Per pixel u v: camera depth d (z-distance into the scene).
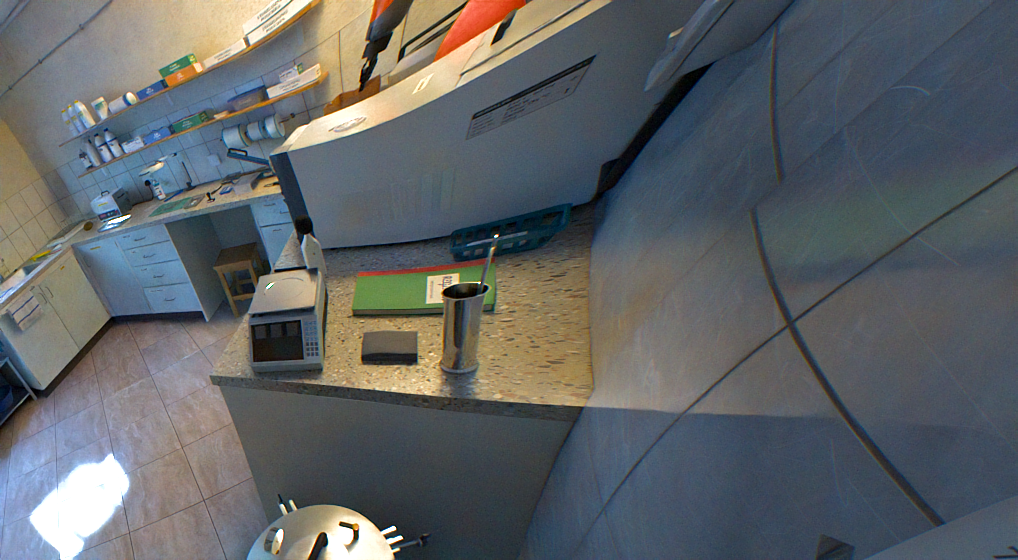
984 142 0.281
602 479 0.451
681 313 0.398
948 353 0.247
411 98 0.864
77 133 3.063
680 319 0.396
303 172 1.086
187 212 2.427
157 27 2.063
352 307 0.940
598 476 0.459
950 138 0.296
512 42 0.759
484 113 0.759
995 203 0.262
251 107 1.932
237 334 1.194
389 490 0.889
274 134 1.999
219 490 1.855
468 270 0.782
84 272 3.569
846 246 0.305
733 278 0.364
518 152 0.771
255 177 2.116
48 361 3.414
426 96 0.816
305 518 0.797
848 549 0.260
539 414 0.552
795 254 0.329
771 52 0.540
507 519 0.709
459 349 0.611
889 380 0.259
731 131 0.505
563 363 0.572
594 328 0.581
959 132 0.294
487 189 0.818
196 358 2.759
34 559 2.164
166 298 3.165
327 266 1.176
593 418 0.490
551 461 0.591
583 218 0.774
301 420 0.985
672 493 0.356
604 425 0.463
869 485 0.256
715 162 0.496
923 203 0.285
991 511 0.223
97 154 3.122
